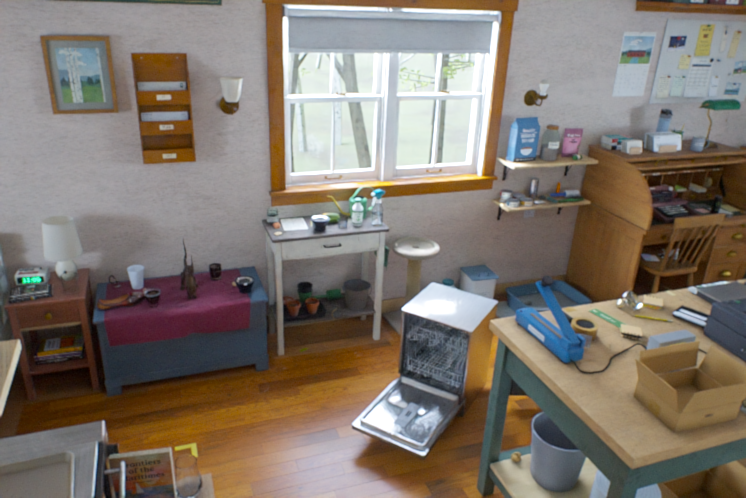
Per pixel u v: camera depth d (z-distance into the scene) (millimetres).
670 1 3836
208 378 3537
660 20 4173
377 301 3875
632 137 4494
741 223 4206
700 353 2325
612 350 2319
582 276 4576
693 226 3910
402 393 3255
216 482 2808
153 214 3503
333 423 3219
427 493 2799
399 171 4025
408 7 3516
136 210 3461
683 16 4226
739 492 2446
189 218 3585
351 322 4190
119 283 3472
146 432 3097
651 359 2026
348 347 3900
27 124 3102
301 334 4021
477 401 3441
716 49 4425
